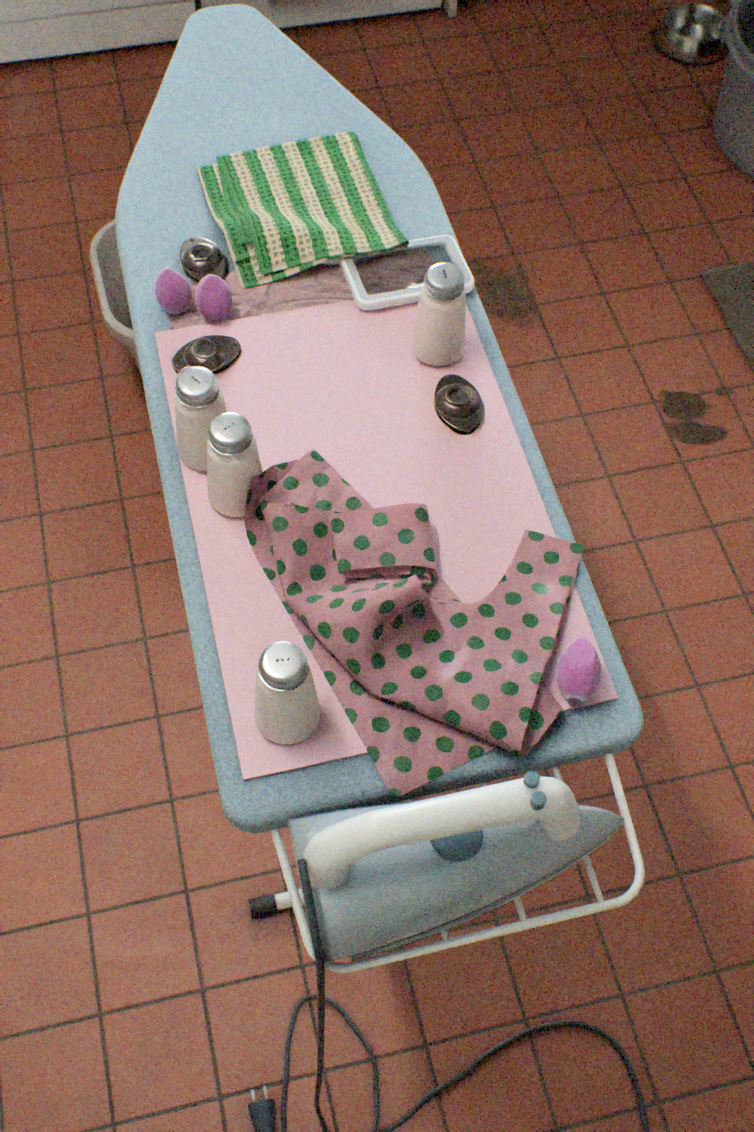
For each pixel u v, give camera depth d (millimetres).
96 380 2386
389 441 1213
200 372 1114
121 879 1862
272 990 1780
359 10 2975
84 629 2091
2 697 2020
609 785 1959
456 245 1349
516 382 2403
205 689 1072
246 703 1058
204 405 1113
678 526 2228
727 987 1794
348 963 965
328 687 1068
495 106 2849
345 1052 1736
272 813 1011
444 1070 1726
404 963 1804
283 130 1466
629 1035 1756
